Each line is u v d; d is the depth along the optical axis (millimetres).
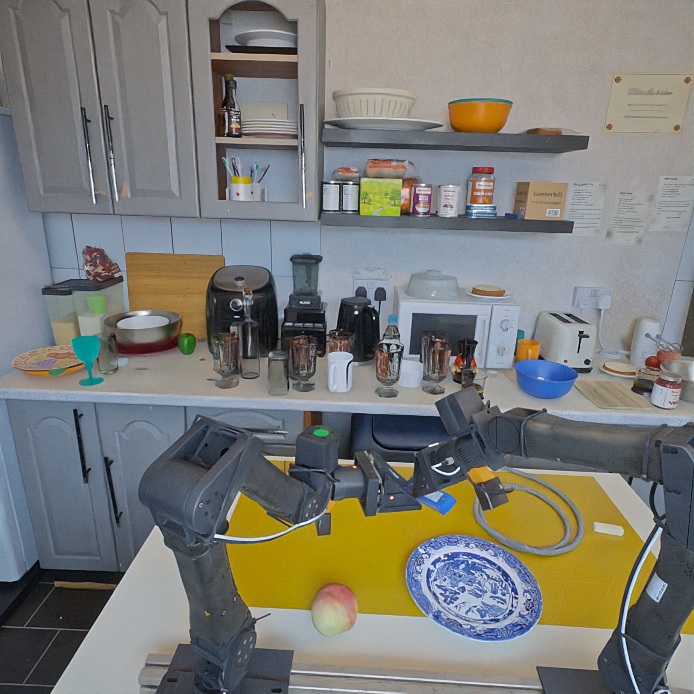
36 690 1538
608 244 1940
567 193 1884
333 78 1782
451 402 775
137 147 1578
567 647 841
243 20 1718
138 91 1526
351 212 1754
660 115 1788
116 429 1614
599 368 1880
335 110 1816
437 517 1156
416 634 855
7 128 1713
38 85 1530
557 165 1853
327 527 836
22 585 1869
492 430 728
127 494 1702
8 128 1718
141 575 962
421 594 912
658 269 1965
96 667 781
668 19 1694
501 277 1994
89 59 1501
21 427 1622
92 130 1565
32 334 1883
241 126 1608
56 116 1557
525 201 1731
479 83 1773
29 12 1468
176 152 1585
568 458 635
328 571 985
